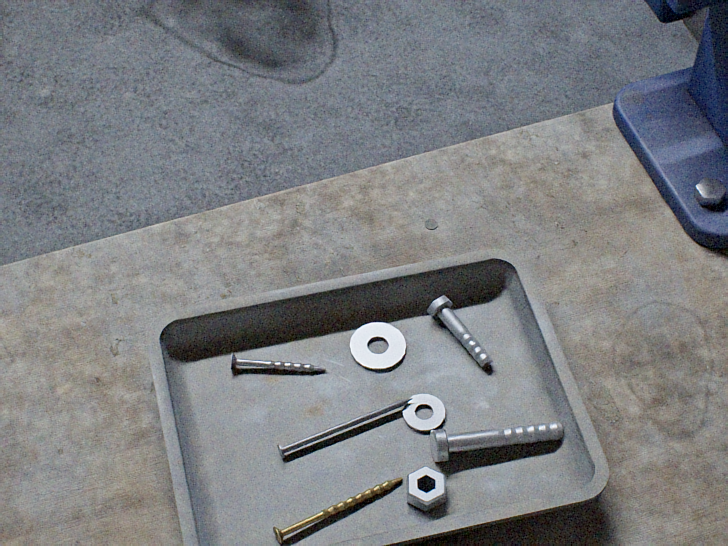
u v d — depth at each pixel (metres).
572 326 0.752
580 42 2.190
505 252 0.751
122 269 0.774
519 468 0.693
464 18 2.223
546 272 0.775
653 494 0.689
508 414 0.713
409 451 0.699
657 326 0.752
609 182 0.816
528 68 2.153
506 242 0.788
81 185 1.999
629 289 0.768
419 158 0.827
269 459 0.695
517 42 2.189
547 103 2.107
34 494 0.687
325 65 2.155
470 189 0.812
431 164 0.824
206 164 2.026
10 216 1.963
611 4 2.246
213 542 0.665
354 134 2.065
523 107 2.102
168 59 2.160
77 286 0.766
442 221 0.797
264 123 2.077
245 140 2.056
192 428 0.705
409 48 2.179
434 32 2.202
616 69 2.153
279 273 0.773
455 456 0.697
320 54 2.170
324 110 2.095
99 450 0.703
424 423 0.706
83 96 2.110
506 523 0.679
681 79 0.849
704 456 0.703
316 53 2.171
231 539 0.668
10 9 2.229
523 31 2.205
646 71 2.151
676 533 0.676
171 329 0.724
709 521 0.680
